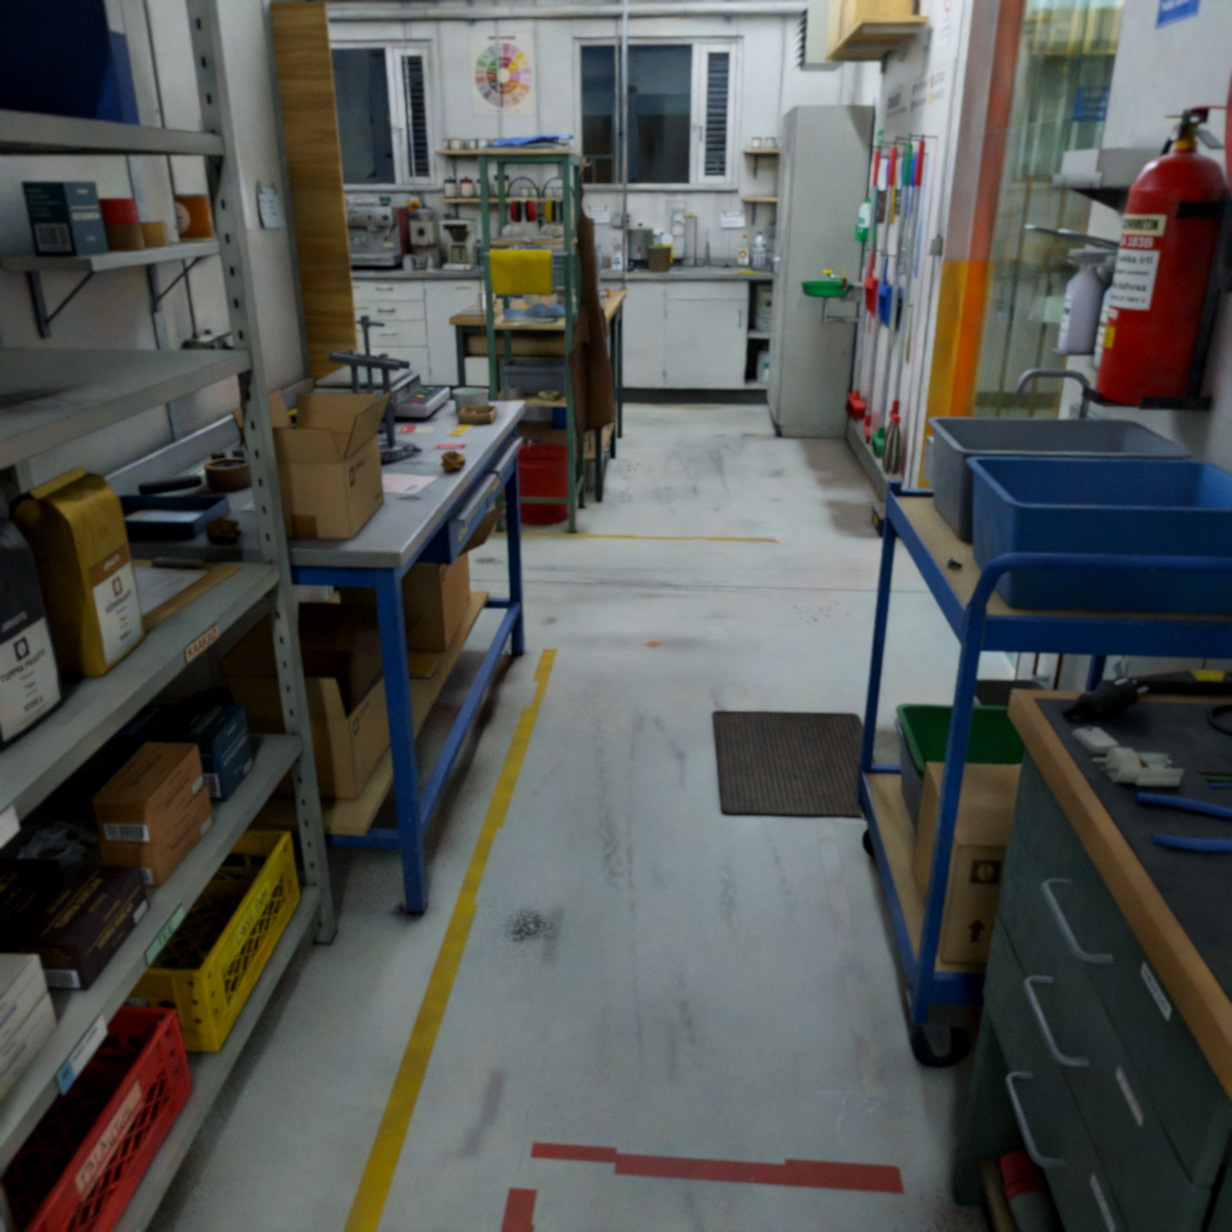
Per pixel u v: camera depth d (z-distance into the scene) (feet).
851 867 7.993
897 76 17.162
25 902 4.690
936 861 5.486
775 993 6.746
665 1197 5.385
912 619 12.571
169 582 5.800
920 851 6.550
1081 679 8.393
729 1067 6.180
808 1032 6.434
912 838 7.101
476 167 25.186
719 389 24.977
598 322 14.719
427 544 8.031
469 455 8.593
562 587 13.598
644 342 24.475
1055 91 23.623
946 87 13.483
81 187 6.149
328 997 6.720
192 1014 5.543
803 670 11.251
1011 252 14.121
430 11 23.695
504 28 24.008
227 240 5.551
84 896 4.685
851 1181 5.468
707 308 24.072
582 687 10.878
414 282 24.365
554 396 15.112
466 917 7.451
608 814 8.675
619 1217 5.281
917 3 15.697
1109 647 4.962
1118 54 7.998
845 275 20.372
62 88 4.910
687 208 25.166
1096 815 3.483
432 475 7.998
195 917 6.700
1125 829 3.393
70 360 5.332
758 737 9.850
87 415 4.164
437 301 24.489
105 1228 4.621
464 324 16.302
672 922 7.399
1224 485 5.403
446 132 24.943
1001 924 4.539
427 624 9.878
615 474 18.943
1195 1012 2.729
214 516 6.828
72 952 4.399
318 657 8.431
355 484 6.593
